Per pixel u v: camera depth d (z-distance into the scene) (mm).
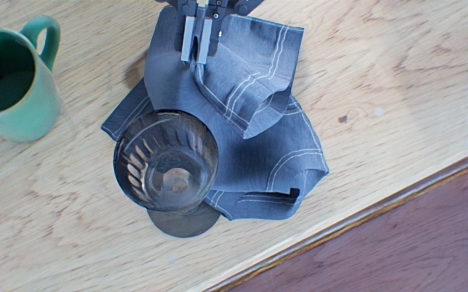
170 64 641
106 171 766
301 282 1036
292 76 776
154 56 751
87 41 802
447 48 780
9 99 782
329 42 788
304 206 748
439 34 784
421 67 777
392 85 774
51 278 743
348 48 786
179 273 738
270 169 730
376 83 775
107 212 756
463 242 1039
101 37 802
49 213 759
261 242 741
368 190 749
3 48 741
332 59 783
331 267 1039
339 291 1031
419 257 1037
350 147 760
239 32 785
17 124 716
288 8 800
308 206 748
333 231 1059
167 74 638
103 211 756
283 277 1039
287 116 764
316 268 1040
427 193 1058
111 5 810
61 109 785
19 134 742
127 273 740
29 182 767
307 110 771
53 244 751
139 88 780
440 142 757
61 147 775
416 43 783
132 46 798
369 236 1047
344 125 766
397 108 767
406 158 755
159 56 741
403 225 1048
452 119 762
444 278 1029
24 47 725
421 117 764
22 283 743
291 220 745
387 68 778
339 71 780
